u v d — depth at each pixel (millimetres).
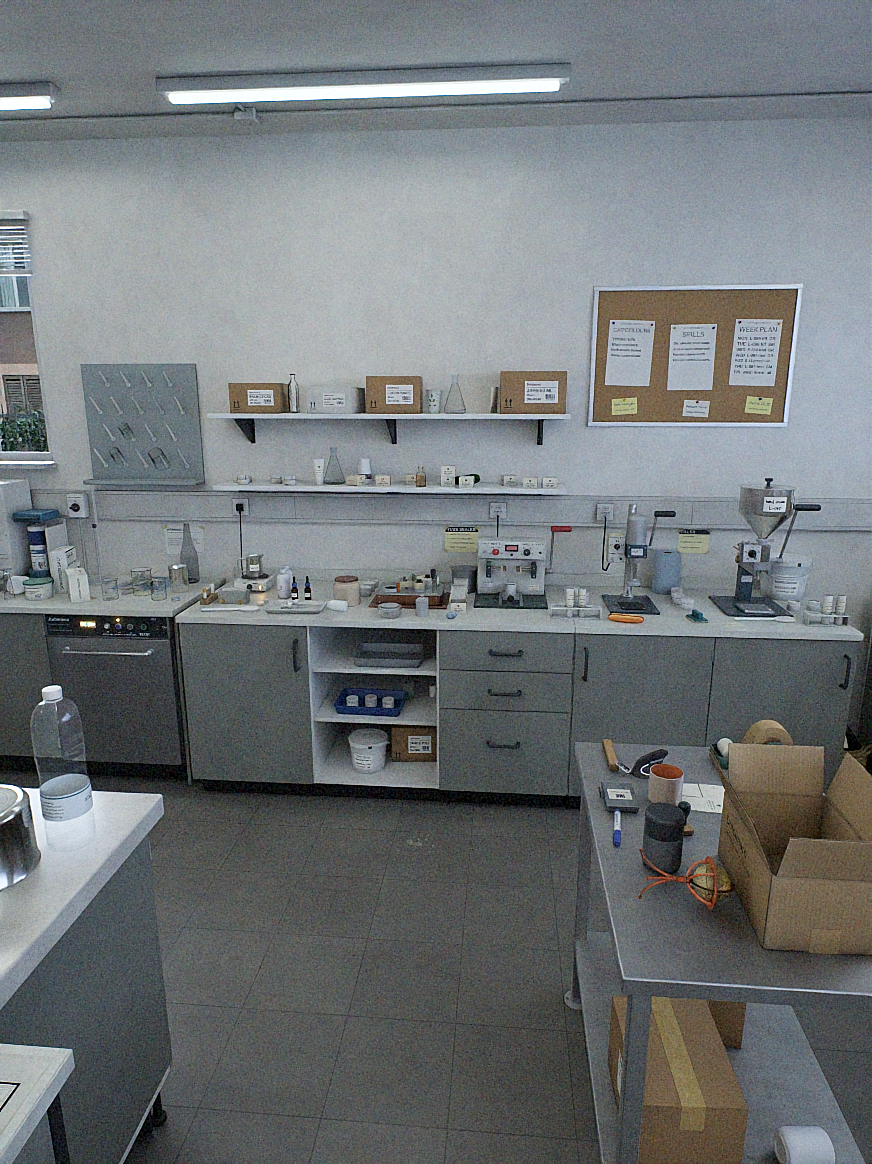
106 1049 1578
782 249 3326
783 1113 1665
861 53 2602
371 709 3328
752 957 1291
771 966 1271
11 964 1221
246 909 2688
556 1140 1848
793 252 3325
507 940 2535
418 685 3701
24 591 3622
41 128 3324
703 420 3523
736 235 3328
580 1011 2240
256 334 3616
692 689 3097
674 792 1751
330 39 2506
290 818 3276
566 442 3614
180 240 3539
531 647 3113
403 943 2520
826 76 2785
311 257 3507
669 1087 1508
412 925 2607
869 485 3542
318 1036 2150
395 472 3723
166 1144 1837
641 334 3452
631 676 3106
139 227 3541
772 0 2260
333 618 3175
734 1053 1818
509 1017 2217
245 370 3663
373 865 2945
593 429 3588
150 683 3406
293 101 3023
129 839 1598
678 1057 1576
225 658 3247
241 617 3188
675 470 3602
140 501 3829
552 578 3750
